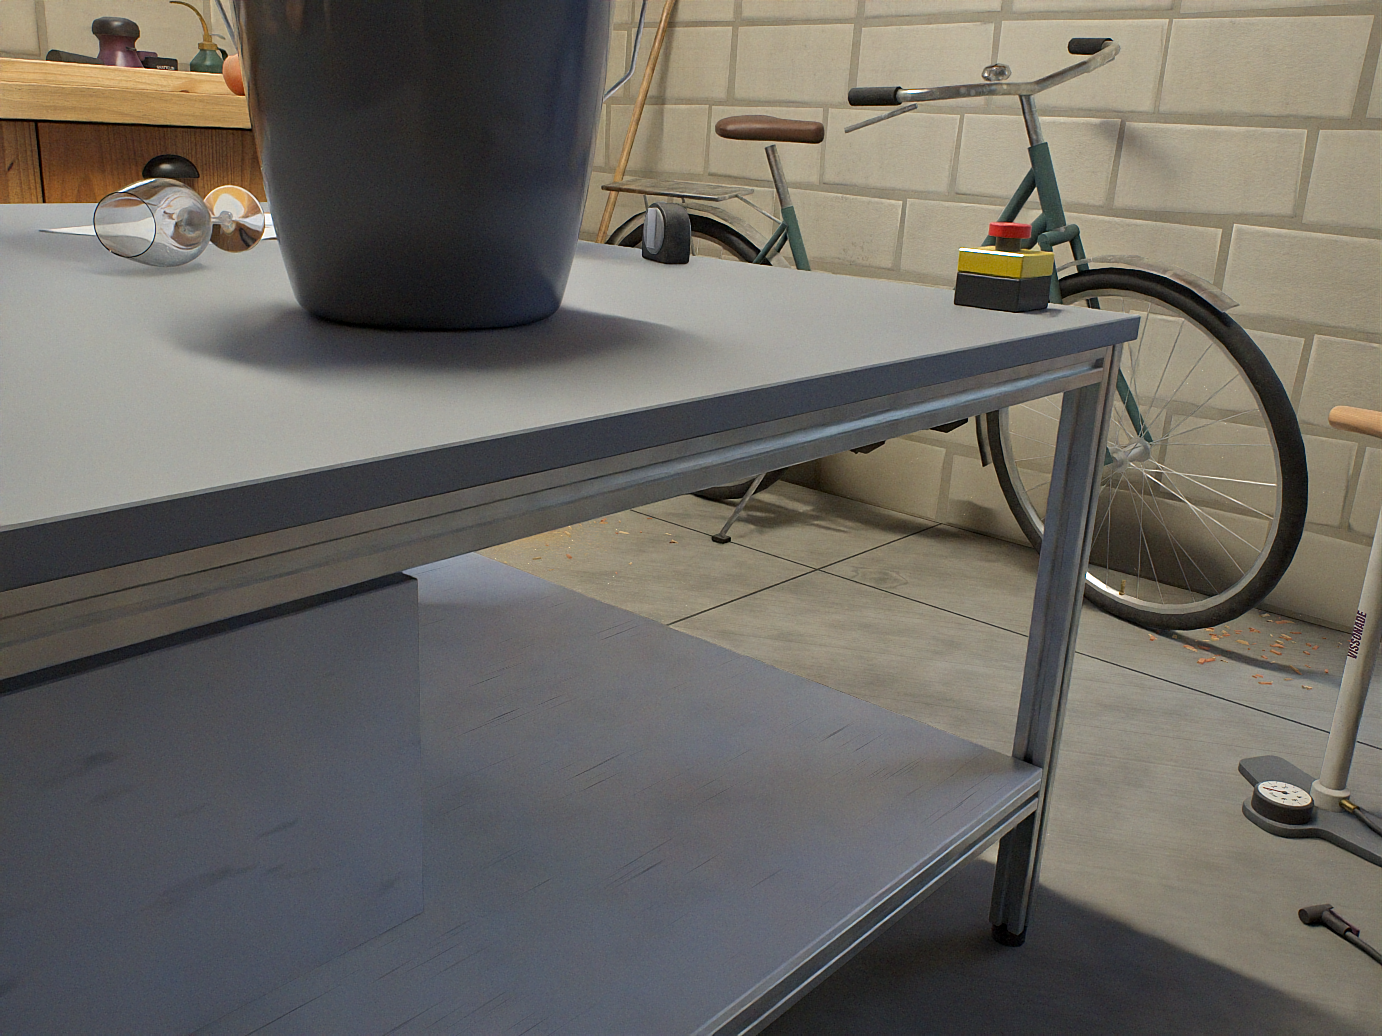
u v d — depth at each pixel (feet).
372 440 1.932
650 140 10.957
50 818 2.502
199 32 9.087
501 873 3.571
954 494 9.609
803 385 2.629
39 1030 2.592
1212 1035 4.194
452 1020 2.977
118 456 1.771
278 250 4.504
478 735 4.368
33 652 1.549
